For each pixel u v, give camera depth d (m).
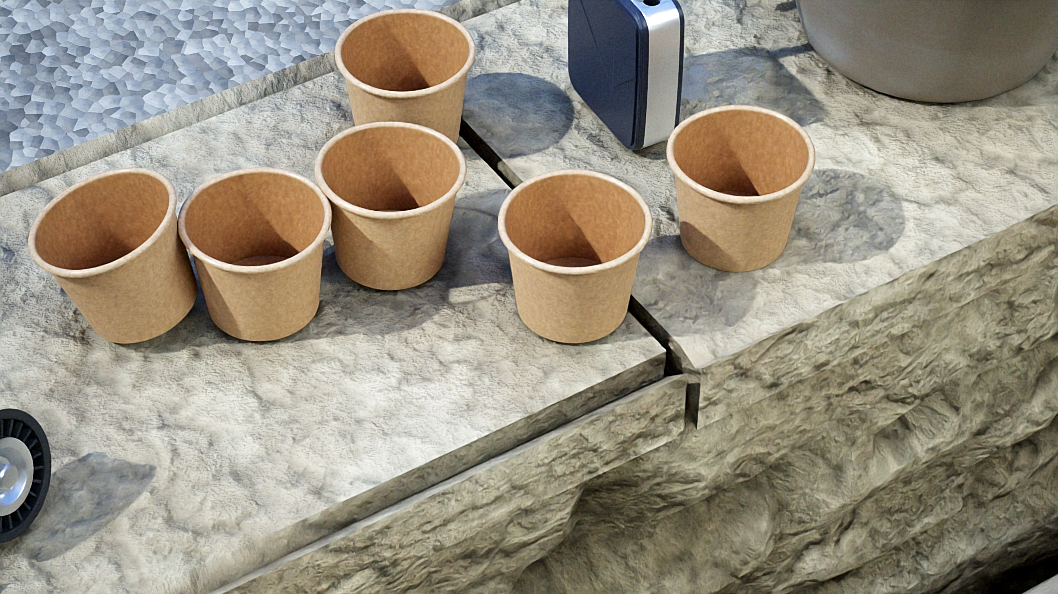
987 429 1.312
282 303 1.074
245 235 1.118
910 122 1.220
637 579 1.205
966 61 1.193
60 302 1.116
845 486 1.251
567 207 1.109
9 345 1.093
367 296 1.120
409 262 1.103
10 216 1.161
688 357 1.094
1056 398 1.329
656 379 1.106
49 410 1.062
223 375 1.080
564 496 1.123
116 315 1.065
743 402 1.124
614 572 1.200
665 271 1.134
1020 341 1.271
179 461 1.040
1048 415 1.330
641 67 1.148
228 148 1.201
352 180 1.133
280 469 1.037
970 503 1.373
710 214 1.106
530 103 1.230
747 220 1.103
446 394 1.072
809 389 1.190
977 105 1.231
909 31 1.178
